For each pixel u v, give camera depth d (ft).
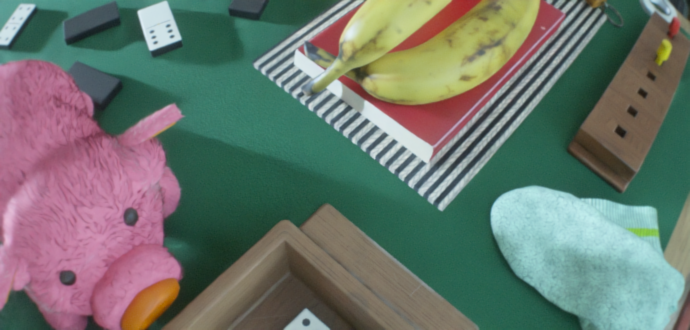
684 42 1.299
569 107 1.222
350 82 1.152
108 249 0.734
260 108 1.195
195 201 1.073
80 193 0.713
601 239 0.966
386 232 1.048
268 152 1.136
